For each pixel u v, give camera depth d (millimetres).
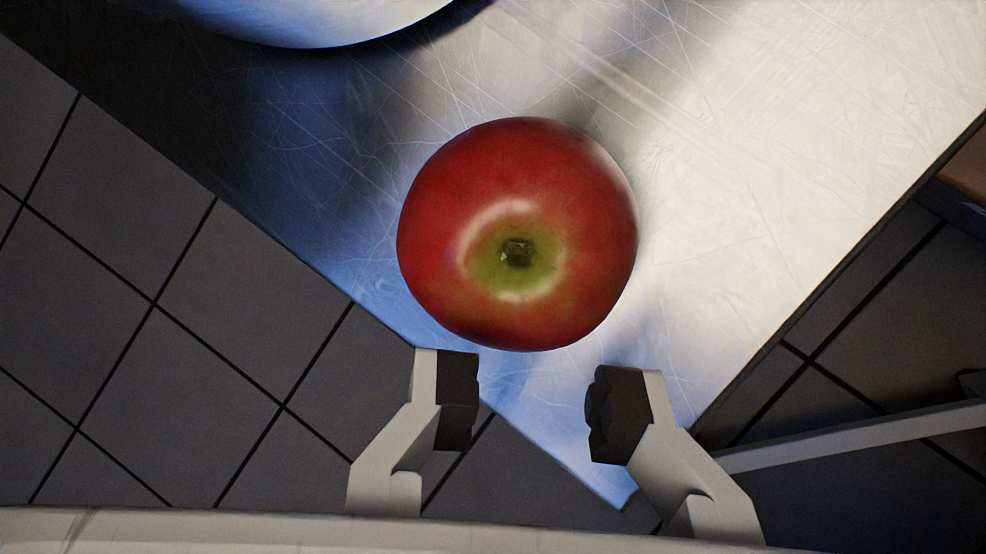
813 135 225
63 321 1446
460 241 189
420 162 259
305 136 270
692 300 240
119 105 289
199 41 276
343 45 261
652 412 170
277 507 1375
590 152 199
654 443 167
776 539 1139
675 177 237
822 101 223
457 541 132
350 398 1305
